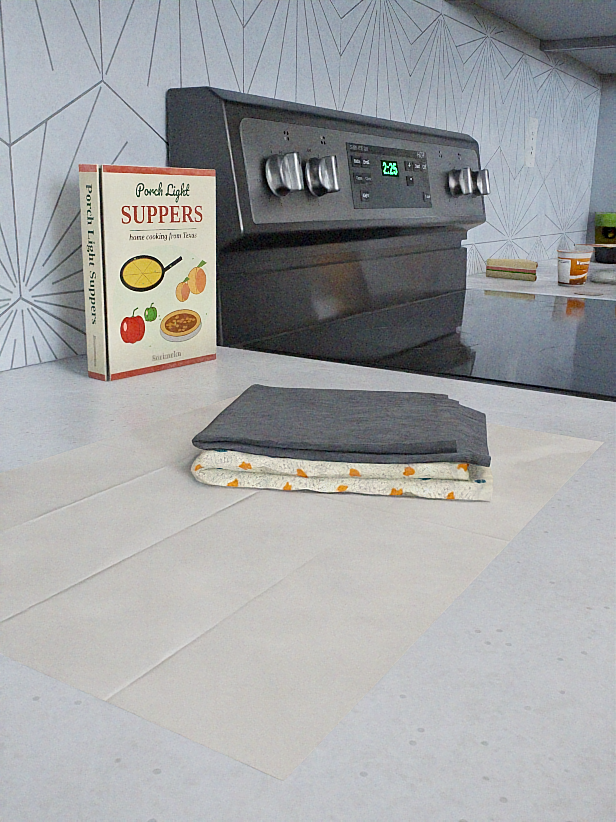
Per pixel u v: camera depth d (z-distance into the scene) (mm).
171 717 276
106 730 269
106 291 728
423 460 479
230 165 877
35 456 539
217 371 799
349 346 942
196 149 895
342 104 1231
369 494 483
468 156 1440
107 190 708
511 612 351
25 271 785
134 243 741
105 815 233
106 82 836
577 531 437
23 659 308
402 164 1214
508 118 1845
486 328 1089
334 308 1143
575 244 2284
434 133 1334
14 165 757
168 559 393
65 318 836
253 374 790
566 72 2165
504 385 775
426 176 1285
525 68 1891
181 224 782
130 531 424
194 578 374
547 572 389
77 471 511
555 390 760
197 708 281
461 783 248
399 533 429
